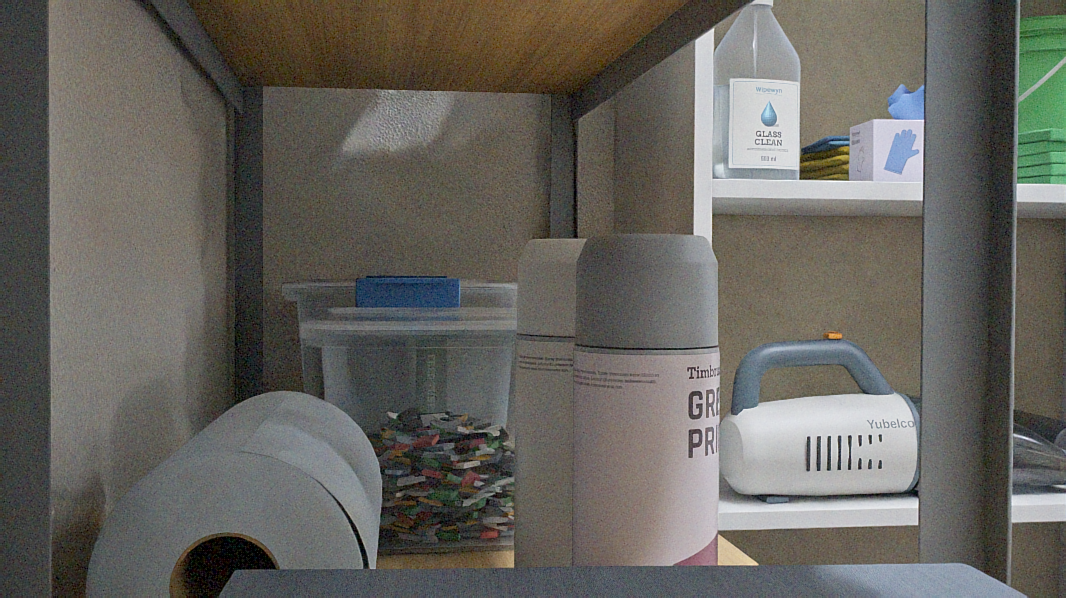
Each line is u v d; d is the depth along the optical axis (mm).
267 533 475
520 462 596
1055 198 1177
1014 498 1212
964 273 471
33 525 423
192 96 1055
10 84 418
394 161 1430
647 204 1294
